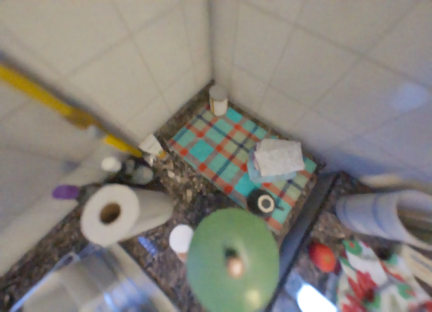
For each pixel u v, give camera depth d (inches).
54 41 7.84
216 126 22.39
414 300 13.51
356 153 16.23
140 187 19.21
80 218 17.00
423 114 10.28
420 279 14.72
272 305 14.80
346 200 16.79
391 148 13.43
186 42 14.67
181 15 12.57
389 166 14.90
